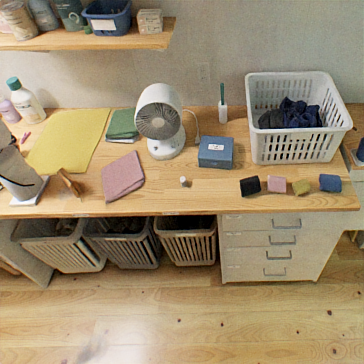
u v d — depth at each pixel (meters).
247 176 1.060
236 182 1.041
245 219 1.007
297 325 1.359
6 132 0.848
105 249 1.353
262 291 1.466
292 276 1.389
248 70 1.242
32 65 1.204
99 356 1.277
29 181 0.953
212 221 1.746
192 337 1.326
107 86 1.284
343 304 1.422
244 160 1.117
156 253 1.484
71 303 1.430
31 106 1.221
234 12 1.070
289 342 1.311
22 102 1.192
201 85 1.291
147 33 0.961
